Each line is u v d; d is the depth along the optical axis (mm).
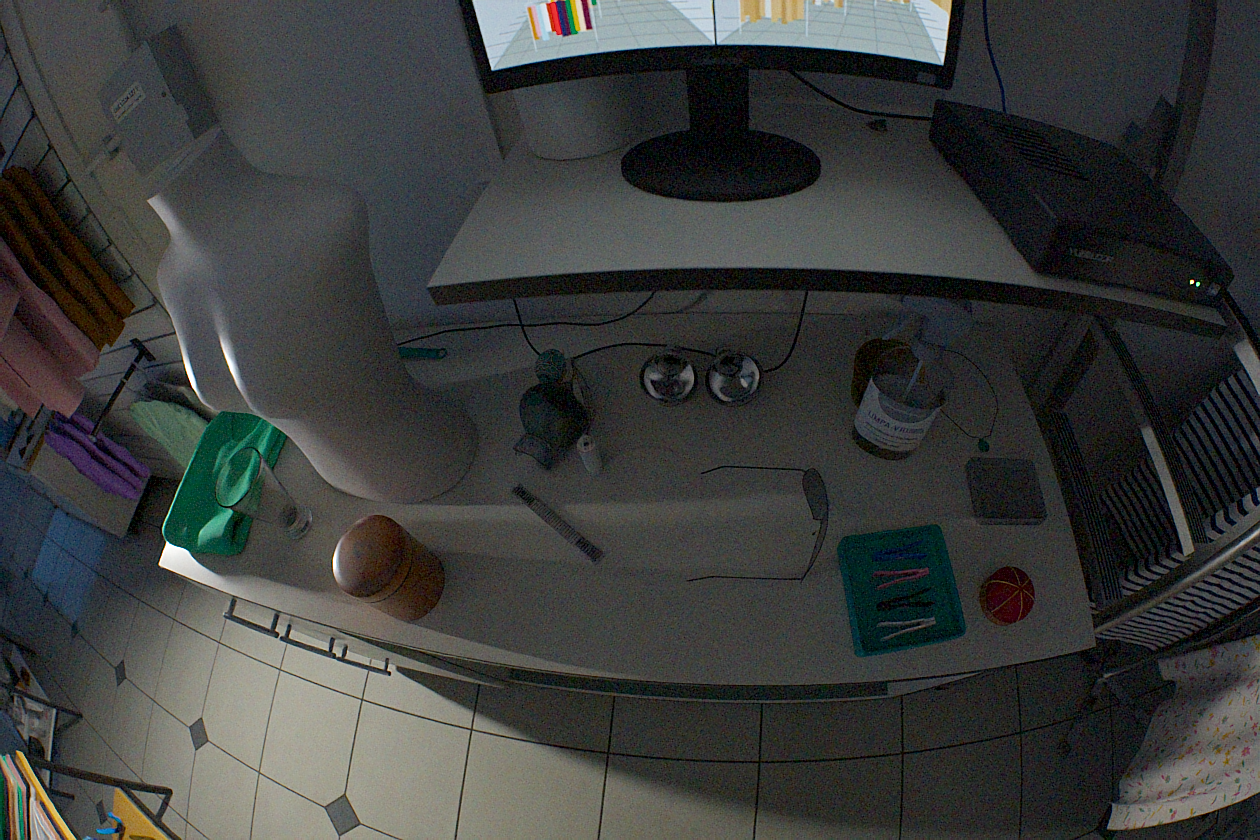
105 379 1099
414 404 568
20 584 1628
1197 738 362
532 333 791
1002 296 262
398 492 610
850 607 469
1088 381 741
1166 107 252
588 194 360
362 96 484
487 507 615
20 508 2125
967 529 504
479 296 323
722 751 1085
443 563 577
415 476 596
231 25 356
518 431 679
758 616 494
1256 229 304
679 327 753
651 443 638
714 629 493
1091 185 241
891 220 300
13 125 283
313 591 571
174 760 1079
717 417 648
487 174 574
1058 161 262
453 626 528
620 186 362
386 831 1004
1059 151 274
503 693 1239
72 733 1055
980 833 793
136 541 1710
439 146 554
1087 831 660
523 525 594
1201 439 565
